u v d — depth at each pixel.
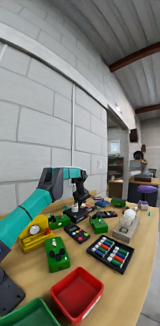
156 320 0.243
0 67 0.328
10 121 0.426
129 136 2.012
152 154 3.250
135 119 2.683
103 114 1.116
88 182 0.930
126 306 0.110
